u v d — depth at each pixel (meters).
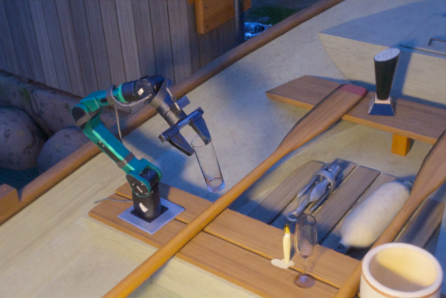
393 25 2.982
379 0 3.125
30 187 2.024
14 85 4.312
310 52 2.946
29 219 2.034
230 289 1.887
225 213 2.125
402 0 3.180
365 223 2.139
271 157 2.314
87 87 3.909
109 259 2.136
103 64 3.721
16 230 1.998
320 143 2.657
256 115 2.772
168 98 1.840
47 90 4.217
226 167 2.541
